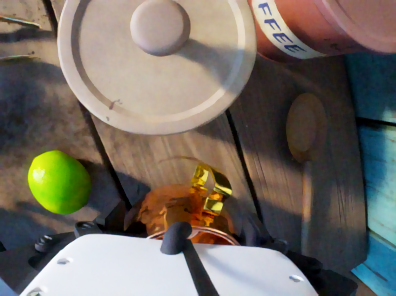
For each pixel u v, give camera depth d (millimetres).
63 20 98
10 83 187
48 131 203
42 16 183
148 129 116
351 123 270
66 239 112
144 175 230
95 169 219
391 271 288
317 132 255
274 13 158
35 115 197
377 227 298
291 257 125
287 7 142
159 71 113
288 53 192
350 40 119
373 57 219
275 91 242
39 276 65
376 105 240
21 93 191
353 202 295
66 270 69
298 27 148
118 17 104
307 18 133
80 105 207
